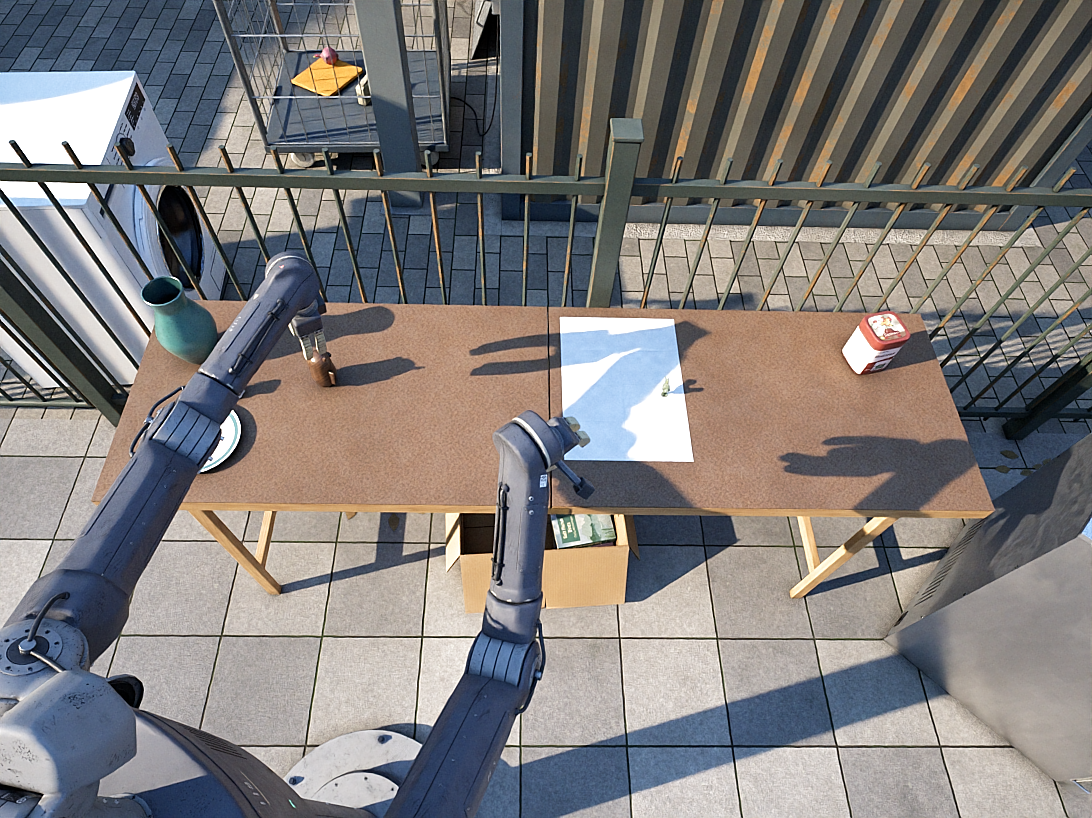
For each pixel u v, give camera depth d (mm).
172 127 3267
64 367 2106
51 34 3628
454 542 2071
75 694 524
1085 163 3342
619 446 1589
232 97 3400
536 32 2325
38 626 770
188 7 3802
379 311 1775
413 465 1547
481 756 871
